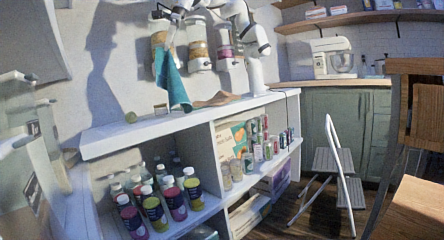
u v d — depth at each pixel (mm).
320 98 1267
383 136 955
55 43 199
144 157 819
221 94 873
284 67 1872
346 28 1375
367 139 1045
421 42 849
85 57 575
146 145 827
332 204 1087
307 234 883
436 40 713
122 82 721
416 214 310
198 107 768
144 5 744
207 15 1058
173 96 552
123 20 679
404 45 995
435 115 178
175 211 605
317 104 1296
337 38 1130
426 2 580
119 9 651
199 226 862
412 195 398
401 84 244
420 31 822
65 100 526
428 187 379
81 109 585
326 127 775
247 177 931
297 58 1854
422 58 186
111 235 509
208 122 695
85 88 592
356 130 1105
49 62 288
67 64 373
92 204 242
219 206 721
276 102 1489
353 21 1222
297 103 1353
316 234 862
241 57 1300
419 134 216
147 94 820
